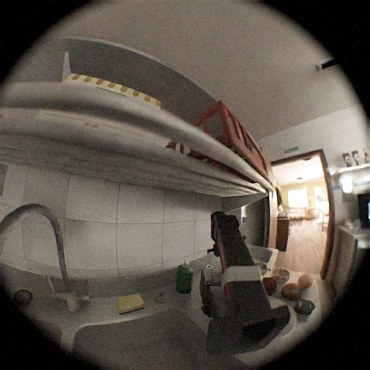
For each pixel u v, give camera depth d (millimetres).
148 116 72
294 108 741
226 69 644
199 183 347
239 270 106
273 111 969
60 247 164
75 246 232
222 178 234
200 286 333
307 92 418
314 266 571
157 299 269
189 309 226
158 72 207
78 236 247
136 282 304
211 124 428
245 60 482
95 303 172
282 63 324
